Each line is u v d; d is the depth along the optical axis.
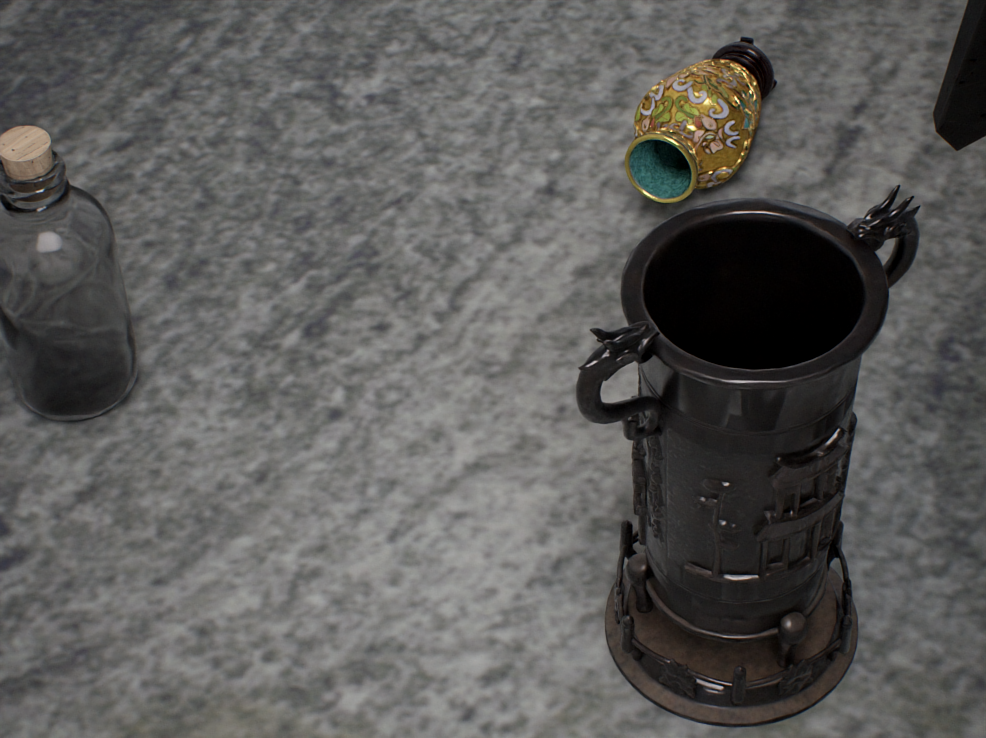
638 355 0.579
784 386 0.574
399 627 0.698
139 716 0.678
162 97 0.863
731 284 0.630
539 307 0.786
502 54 0.875
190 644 0.695
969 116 0.609
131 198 0.827
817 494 0.620
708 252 0.620
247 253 0.807
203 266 0.803
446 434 0.749
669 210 0.816
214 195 0.827
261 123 0.852
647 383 0.608
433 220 0.815
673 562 0.646
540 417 0.752
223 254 0.807
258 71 0.872
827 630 0.680
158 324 0.785
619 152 0.836
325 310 0.787
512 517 0.725
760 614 0.652
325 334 0.780
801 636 0.657
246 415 0.756
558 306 0.786
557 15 0.889
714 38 0.878
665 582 0.657
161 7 0.899
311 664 0.689
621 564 0.689
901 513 0.722
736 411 0.588
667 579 0.655
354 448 0.746
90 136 0.850
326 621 0.700
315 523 0.725
